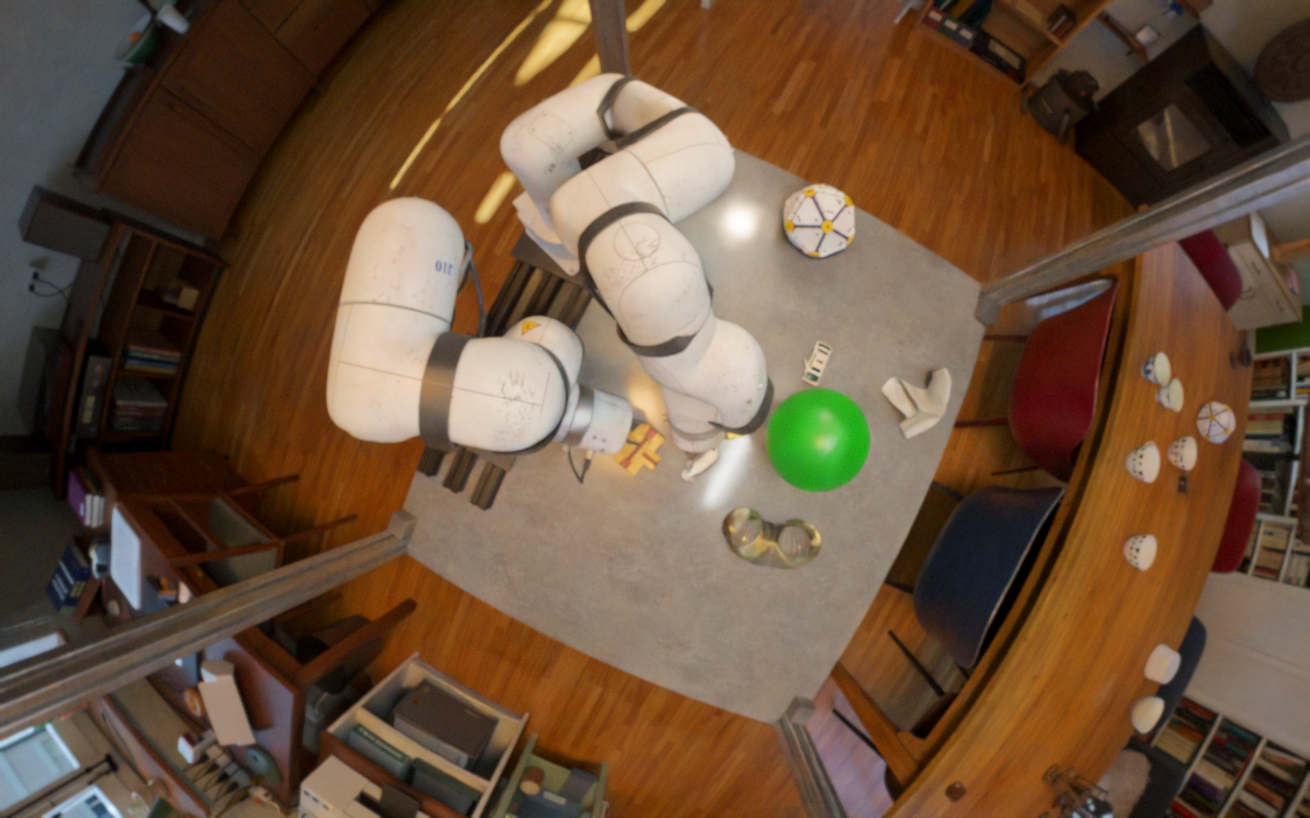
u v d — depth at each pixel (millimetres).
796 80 1524
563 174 468
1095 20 968
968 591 781
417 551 690
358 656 1237
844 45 1537
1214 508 707
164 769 506
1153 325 724
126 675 152
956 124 1525
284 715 694
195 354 1466
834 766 1418
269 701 695
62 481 783
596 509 695
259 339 1471
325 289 1480
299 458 1453
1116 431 713
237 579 972
